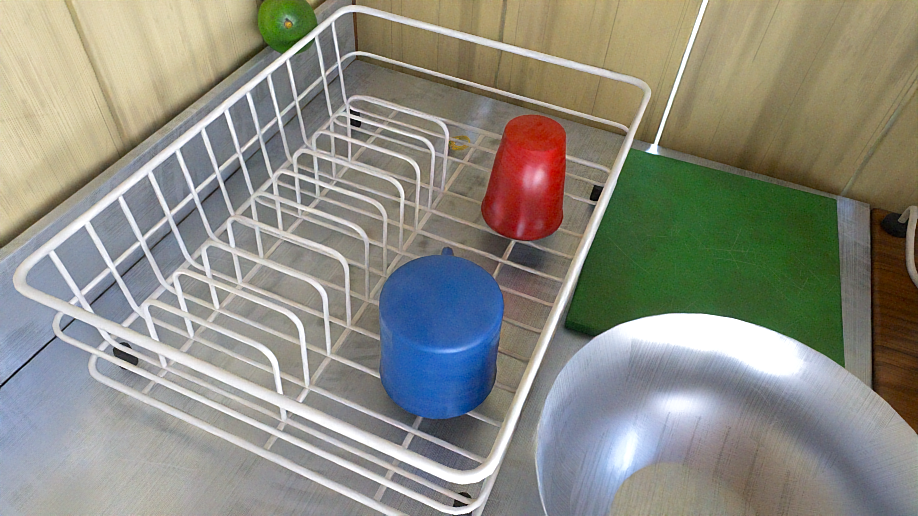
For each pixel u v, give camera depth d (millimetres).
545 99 775
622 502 446
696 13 643
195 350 519
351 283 574
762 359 445
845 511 420
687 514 443
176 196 597
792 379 439
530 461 469
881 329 569
